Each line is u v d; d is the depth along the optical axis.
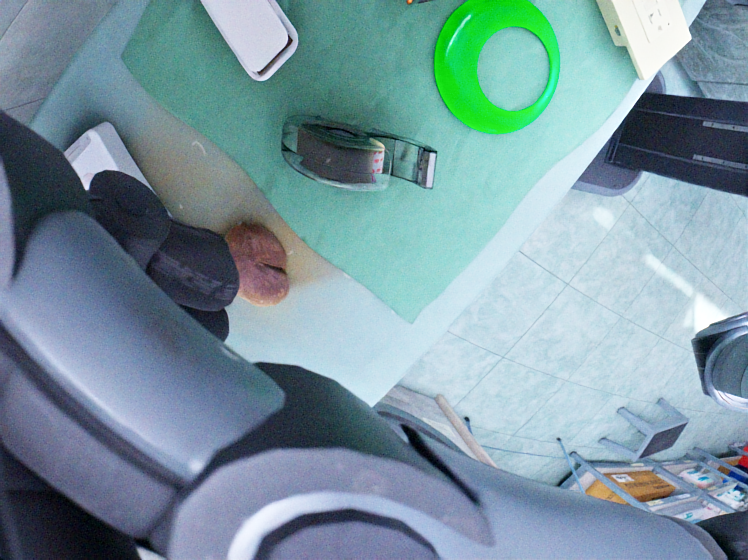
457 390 1.001
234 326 0.156
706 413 1.933
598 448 1.341
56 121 0.093
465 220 0.296
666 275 1.669
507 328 1.172
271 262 0.177
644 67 0.367
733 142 0.917
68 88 0.105
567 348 1.312
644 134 1.120
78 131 0.106
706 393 0.270
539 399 1.195
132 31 0.148
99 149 0.105
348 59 0.254
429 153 0.240
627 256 1.530
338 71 0.249
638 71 0.367
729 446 2.201
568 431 1.251
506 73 0.330
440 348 1.007
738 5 0.619
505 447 1.047
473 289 0.291
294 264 0.204
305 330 0.194
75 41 0.164
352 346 0.215
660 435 1.287
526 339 1.209
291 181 0.216
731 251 1.993
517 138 0.331
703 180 0.924
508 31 0.334
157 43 0.161
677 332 1.718
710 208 1.868
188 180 0.164
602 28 0.391
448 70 0.292
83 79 0.116
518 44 0.338
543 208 0.342
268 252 0.178
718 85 1.509
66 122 0.100
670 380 1.686
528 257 1.262
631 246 1.545
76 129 0.105
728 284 1.988
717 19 1.291
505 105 0.325
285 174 0.214
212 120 0.184
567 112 0.363
